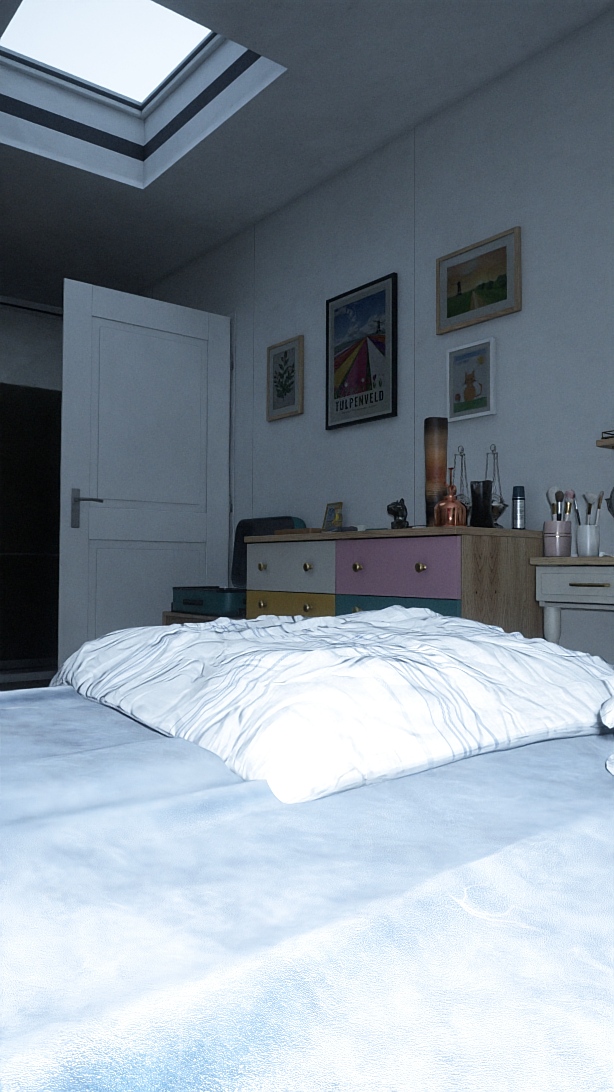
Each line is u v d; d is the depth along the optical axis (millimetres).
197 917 295
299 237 3906
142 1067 199
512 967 263
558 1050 217
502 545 2588
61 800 429
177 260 4745
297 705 503
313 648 626
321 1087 201
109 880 328
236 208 4051
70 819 386
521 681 621
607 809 423
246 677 594
